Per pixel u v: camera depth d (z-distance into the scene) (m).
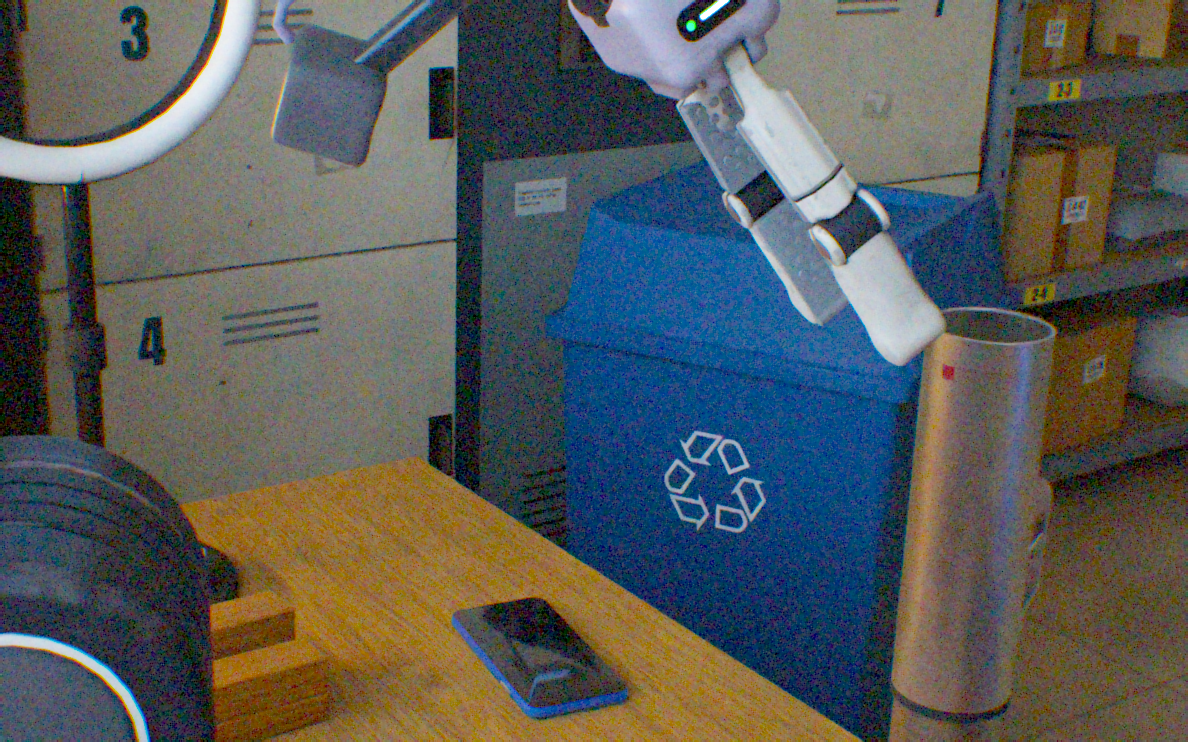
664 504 2.311
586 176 2.578
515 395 2.619
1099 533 3.445
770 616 2.285
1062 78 3.145
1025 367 0.783
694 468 2.272
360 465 2.492
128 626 0.392
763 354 2.166
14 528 0.402
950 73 2.966
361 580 1.279
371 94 0.408
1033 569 0.875
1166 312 3.853
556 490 2.720
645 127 2.618
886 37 2.854
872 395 2.094
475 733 1.076
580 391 2.317
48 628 0.387
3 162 1.104
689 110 0.447
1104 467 3.798
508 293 2.557
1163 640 3.004
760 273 2.158
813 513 2.206
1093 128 3.950
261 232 2.294
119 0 2.095
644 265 2.231
